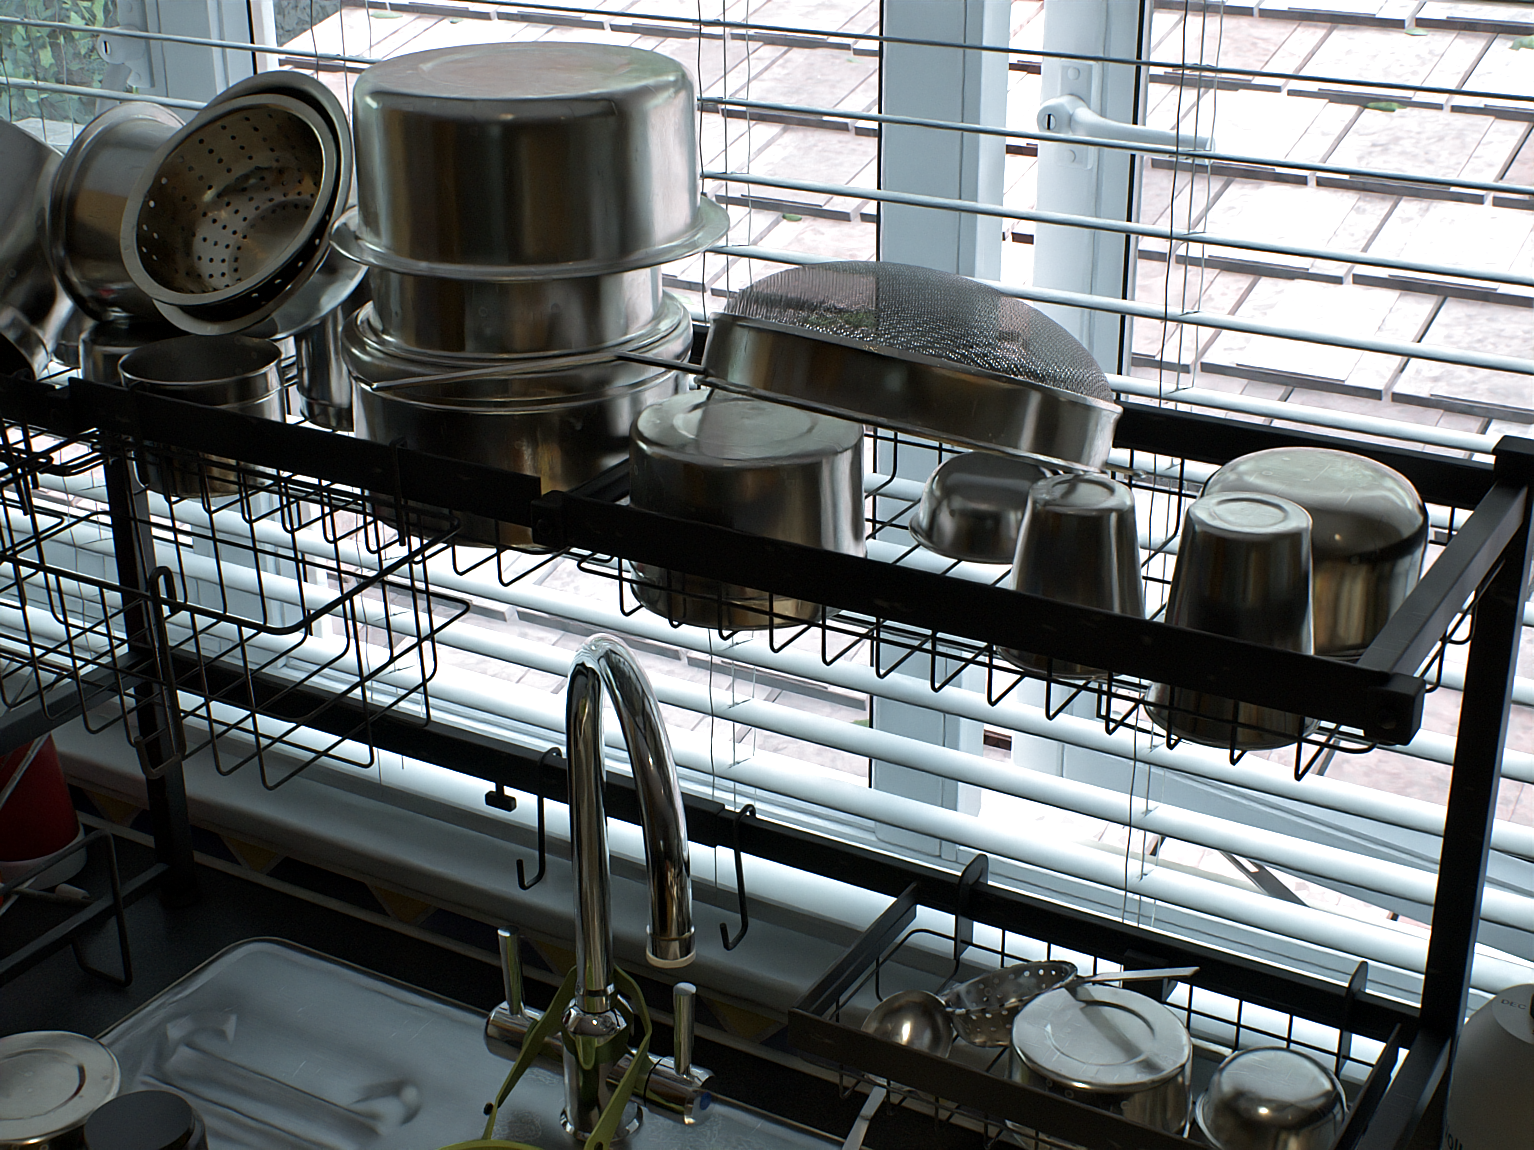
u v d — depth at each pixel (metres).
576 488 1.038
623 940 1.491
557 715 1.541
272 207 1.217
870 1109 1.162
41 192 1.234
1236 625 0.877
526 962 1.560
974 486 1.071
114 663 1.008
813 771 1.700
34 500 1.992
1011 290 1.230
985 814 1.637
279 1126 1.412
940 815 1.412
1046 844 1.378
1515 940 1.372
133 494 1.164
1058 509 0.935
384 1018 1.509
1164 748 1.303
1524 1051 1.029
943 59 1.302
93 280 1.248
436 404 1.059
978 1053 1.368
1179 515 1.102
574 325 1.063
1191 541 0.883
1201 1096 1.159
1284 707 0.853
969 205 1.233
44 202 1.235
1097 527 0.933
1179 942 1.211
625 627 1.454
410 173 1.025
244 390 1.139
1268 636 0.878
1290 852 1.276
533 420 1.059
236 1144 1.395
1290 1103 1.109
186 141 1.192
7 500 1.952
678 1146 1.380
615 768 1.642
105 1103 1.270
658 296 1.112
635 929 1.493
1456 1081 1.066
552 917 1.519
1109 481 0.961
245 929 1.616
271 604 1.771
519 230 1.020
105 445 1.198
